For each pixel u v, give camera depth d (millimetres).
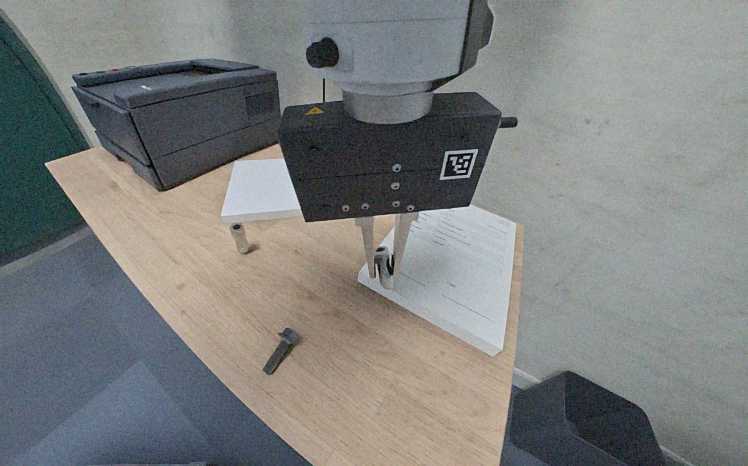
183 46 891
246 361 252
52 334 827
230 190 458
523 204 548
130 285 1051
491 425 225
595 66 351
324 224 438
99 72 476
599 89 364
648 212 409
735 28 264
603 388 635
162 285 308
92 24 915
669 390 560
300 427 213
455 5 79
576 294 584
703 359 477
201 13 747
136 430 663
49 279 1001
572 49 357
